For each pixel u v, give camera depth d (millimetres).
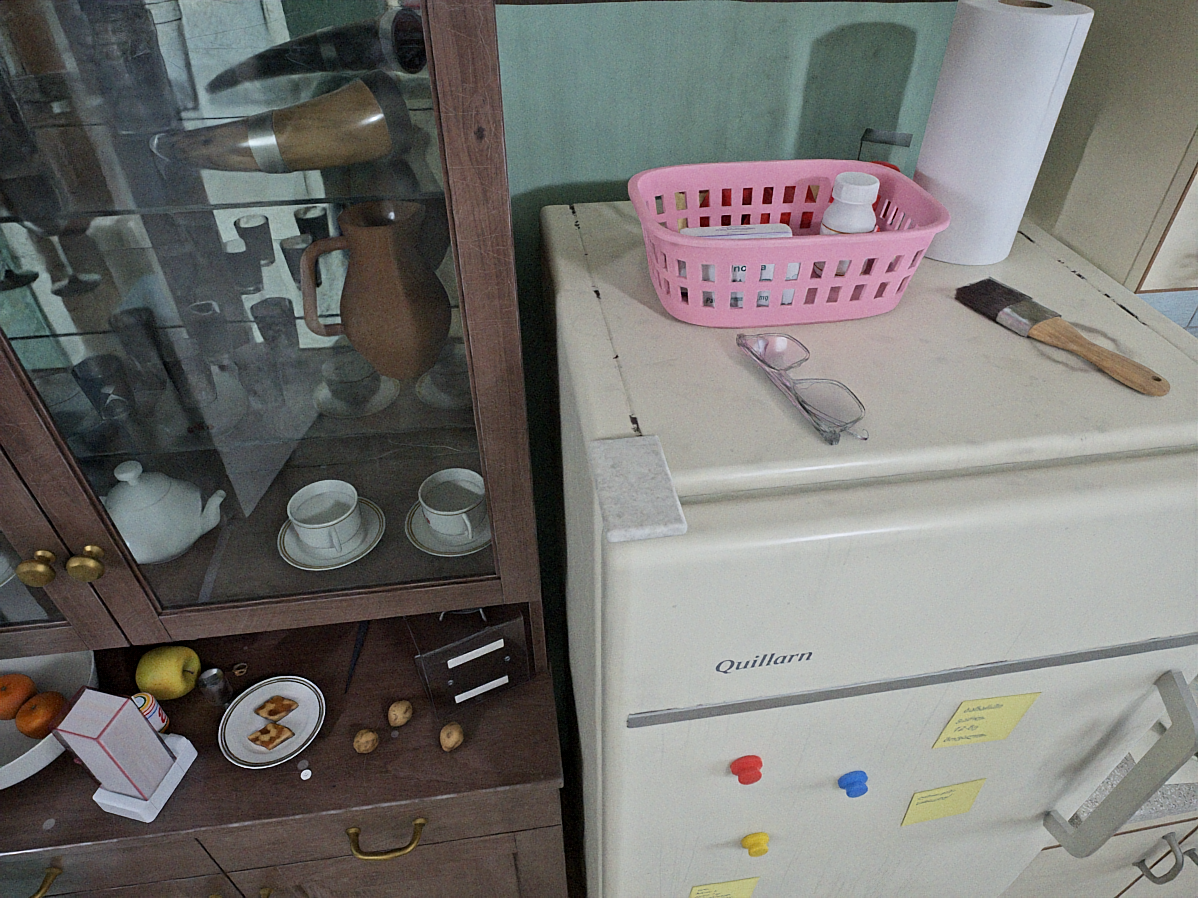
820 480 519
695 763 624
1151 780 683
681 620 495
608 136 873
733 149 906
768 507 481
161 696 1019
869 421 548
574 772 1413
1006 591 535
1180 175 683
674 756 611
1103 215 776
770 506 482
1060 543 508
